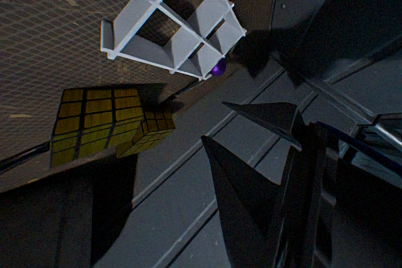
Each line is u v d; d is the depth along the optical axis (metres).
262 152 0.223
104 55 0.108
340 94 0.246
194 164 0.224
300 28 0.223
